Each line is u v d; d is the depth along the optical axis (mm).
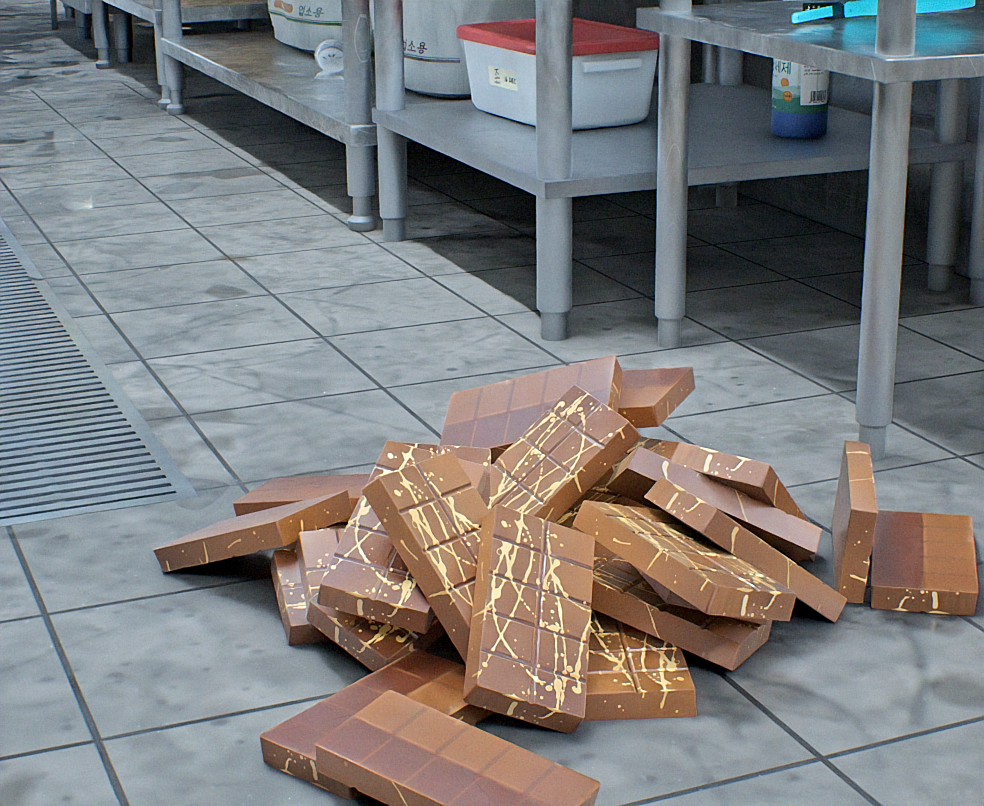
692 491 1246
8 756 1075
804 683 1157
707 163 1930
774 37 1558
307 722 1076
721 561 1153
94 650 1213
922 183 2212
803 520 1255
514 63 2151
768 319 1985
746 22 1663
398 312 2029
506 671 1083
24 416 1691
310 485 1419
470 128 2159
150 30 4803
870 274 1498
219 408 1708
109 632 1240
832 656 1193
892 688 1148
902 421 1650
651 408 1362
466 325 1975
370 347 1898
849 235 2374
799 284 2131
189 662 1195
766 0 2177
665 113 1800
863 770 1049
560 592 1140
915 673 1167
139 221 2506
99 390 1765
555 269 1882
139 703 1140
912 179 2230
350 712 1088
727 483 1247
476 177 2775
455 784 988
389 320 1998
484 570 1134
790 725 1103
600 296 2086
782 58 1550
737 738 1089
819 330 1941
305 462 1564
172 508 1462
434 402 1719
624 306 2043
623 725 1107
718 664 1157
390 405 1711
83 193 2702
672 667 1140
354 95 2360
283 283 2161
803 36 1556
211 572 1338
